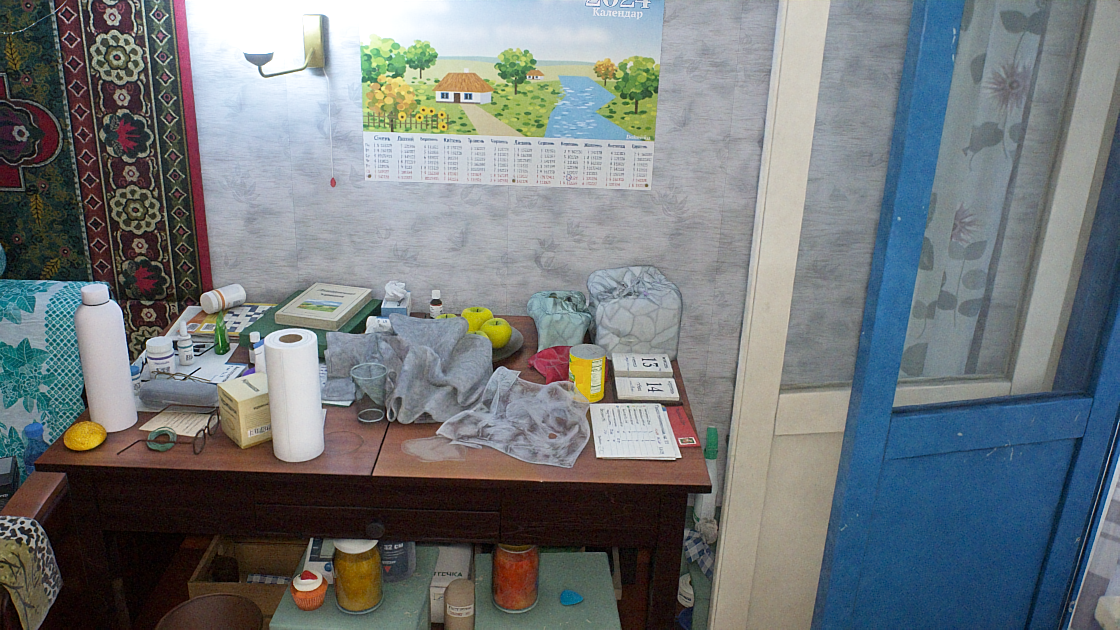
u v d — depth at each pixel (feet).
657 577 5.944
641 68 7.277
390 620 6.291
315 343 5.477
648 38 7.194
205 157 7.514
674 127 7.448
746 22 7.156
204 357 6.916
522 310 8.011
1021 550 6.472
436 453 5.781
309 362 5.450
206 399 6.074
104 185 7.555
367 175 7.574
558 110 7.393
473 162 7.540
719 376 8.247
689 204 7.679
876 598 6.282
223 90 7.321
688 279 7.916
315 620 6.259
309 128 7.435
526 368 6.962
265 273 7.877
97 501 5.739
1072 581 7.085
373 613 6.349
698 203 7.676
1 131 7.378
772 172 5.336
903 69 4.985
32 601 5.801
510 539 5.848
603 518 5.795
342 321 7.194
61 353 7.209
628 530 5.828
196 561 8.652
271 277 7.890
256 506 5.746
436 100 7.359
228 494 5.721
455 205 7.672
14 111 7.323
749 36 7.194
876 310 5.378
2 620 5.574
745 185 7.623
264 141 7.470
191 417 6.074
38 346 7.194
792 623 6.675
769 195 5.384
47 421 7.277
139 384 6.308
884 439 5.736
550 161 7.540
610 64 7.265
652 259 7.850
